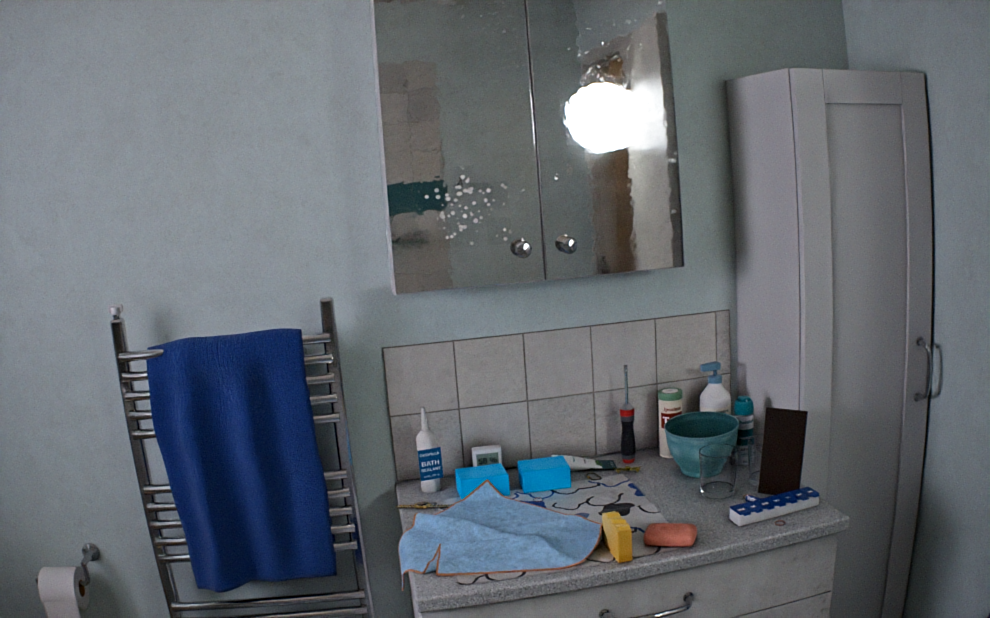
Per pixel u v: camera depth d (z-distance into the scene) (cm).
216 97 165.2
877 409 166.7
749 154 175.6
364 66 169.5
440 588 132.8
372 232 174.8
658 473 175.7
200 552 166.0
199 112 165.0
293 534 170.3
